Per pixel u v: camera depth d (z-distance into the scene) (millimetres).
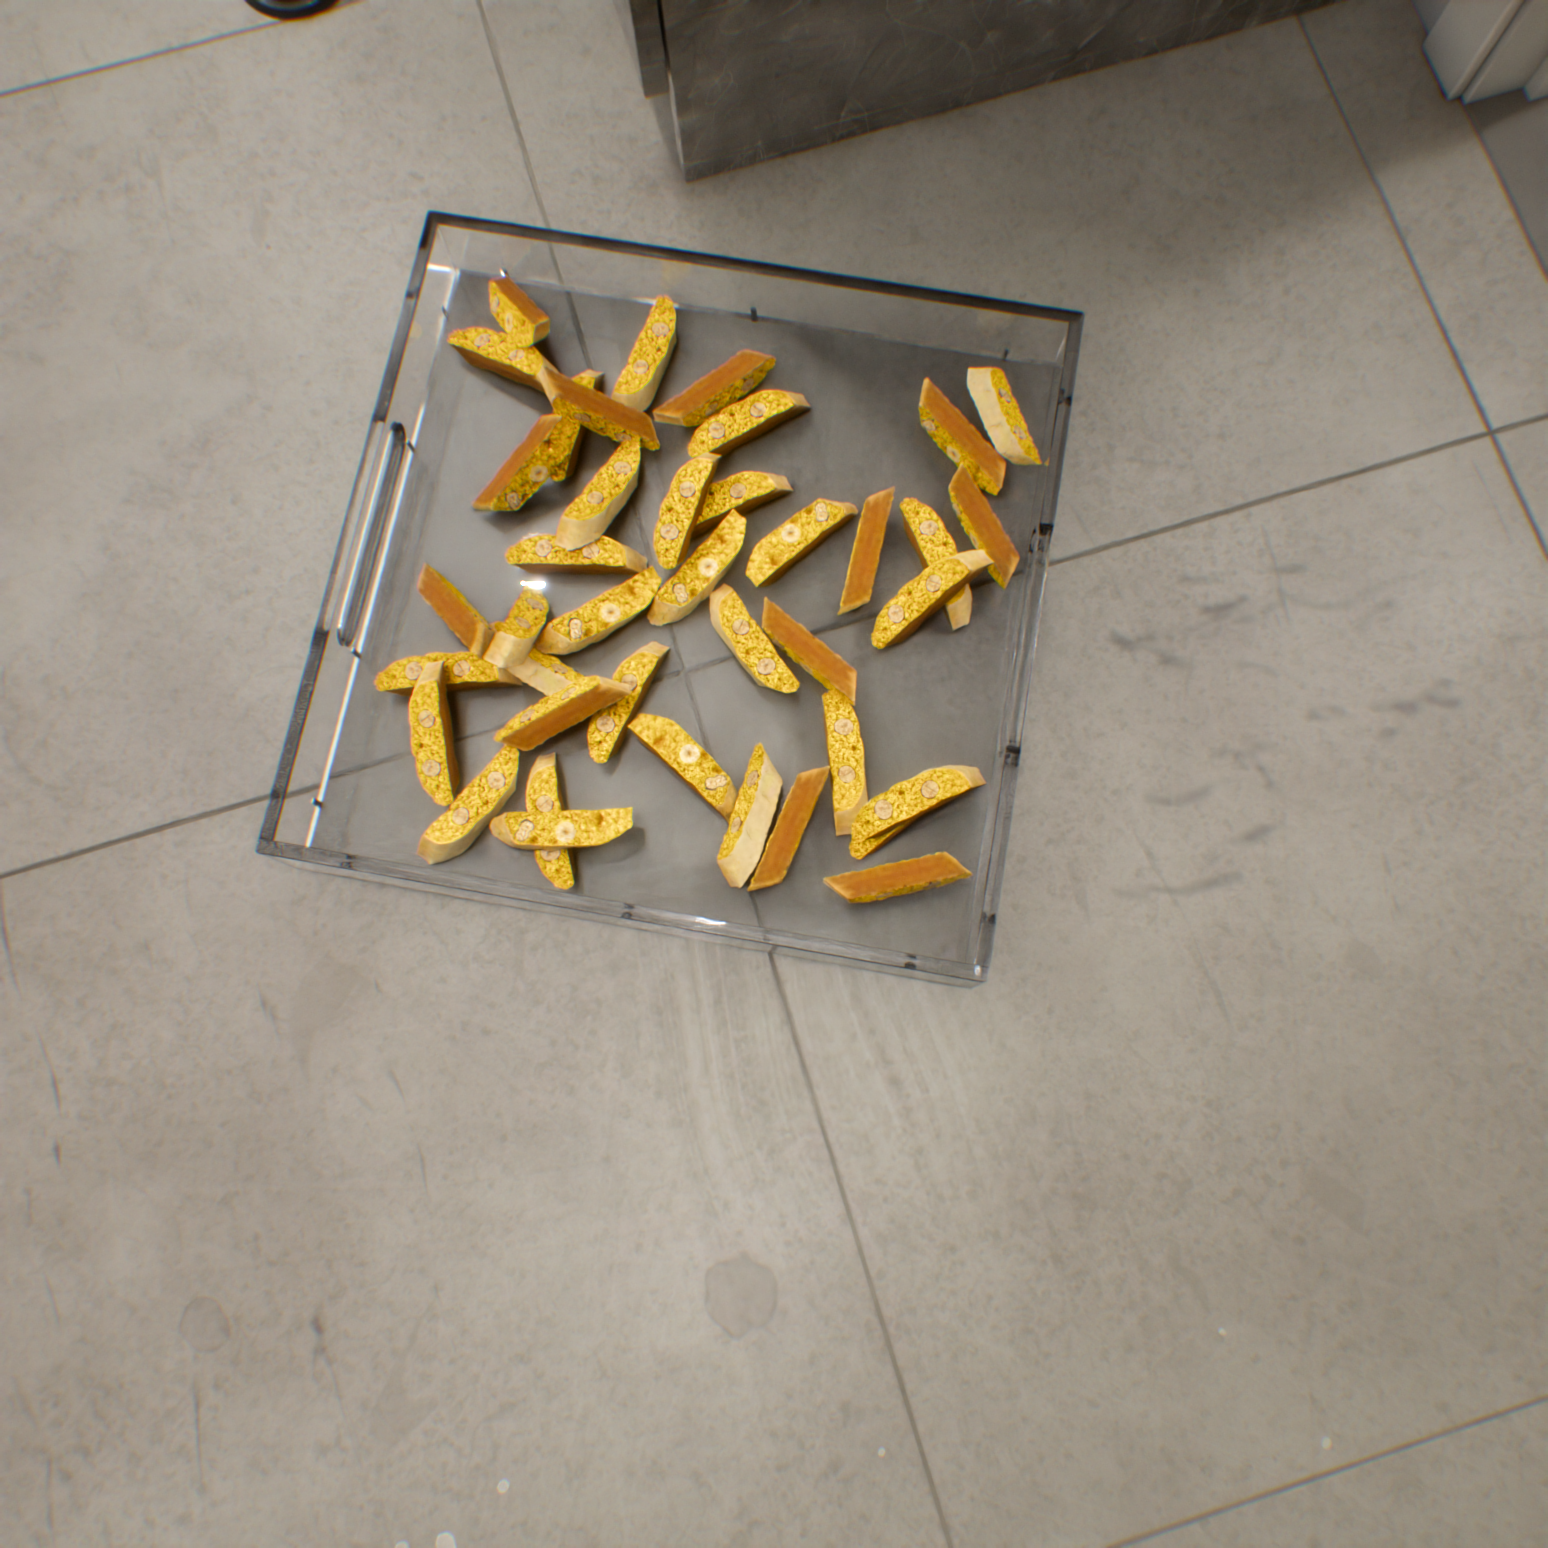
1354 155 972
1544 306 944
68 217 967
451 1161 821
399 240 961
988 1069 831
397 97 987
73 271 957
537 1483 781
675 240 960
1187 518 911
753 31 850
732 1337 798
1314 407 928
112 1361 797
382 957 848
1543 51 945
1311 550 905
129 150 979
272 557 908
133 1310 803
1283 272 952
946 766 843
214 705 886
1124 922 851
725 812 849
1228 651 890
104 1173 820
